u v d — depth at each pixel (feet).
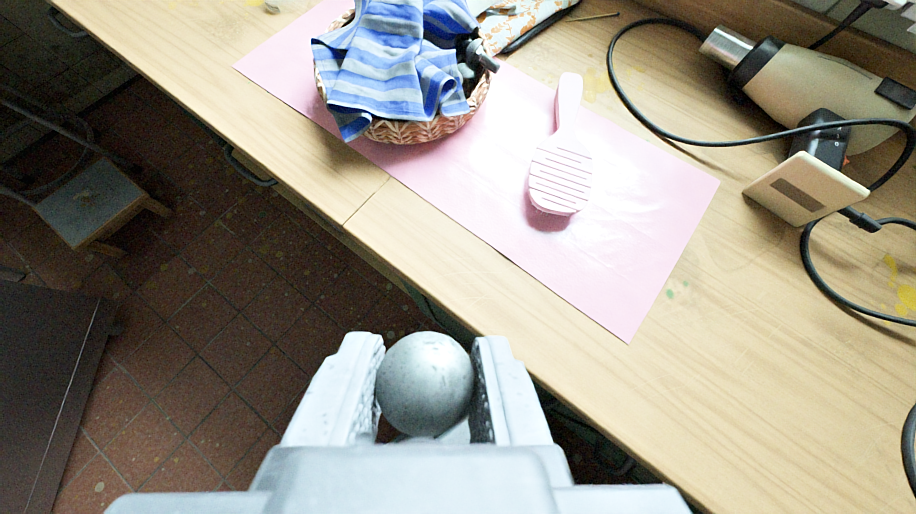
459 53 1.442
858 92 1.204
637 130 1.440
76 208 3.871
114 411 3.639
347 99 1.183
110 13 1.627
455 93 1.263
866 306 1.185
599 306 1.161
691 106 1.493
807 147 1.215
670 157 1.388
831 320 1.165
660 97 1.508
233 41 1.577
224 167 4.750
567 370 1.089
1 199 4.505
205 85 1.480
